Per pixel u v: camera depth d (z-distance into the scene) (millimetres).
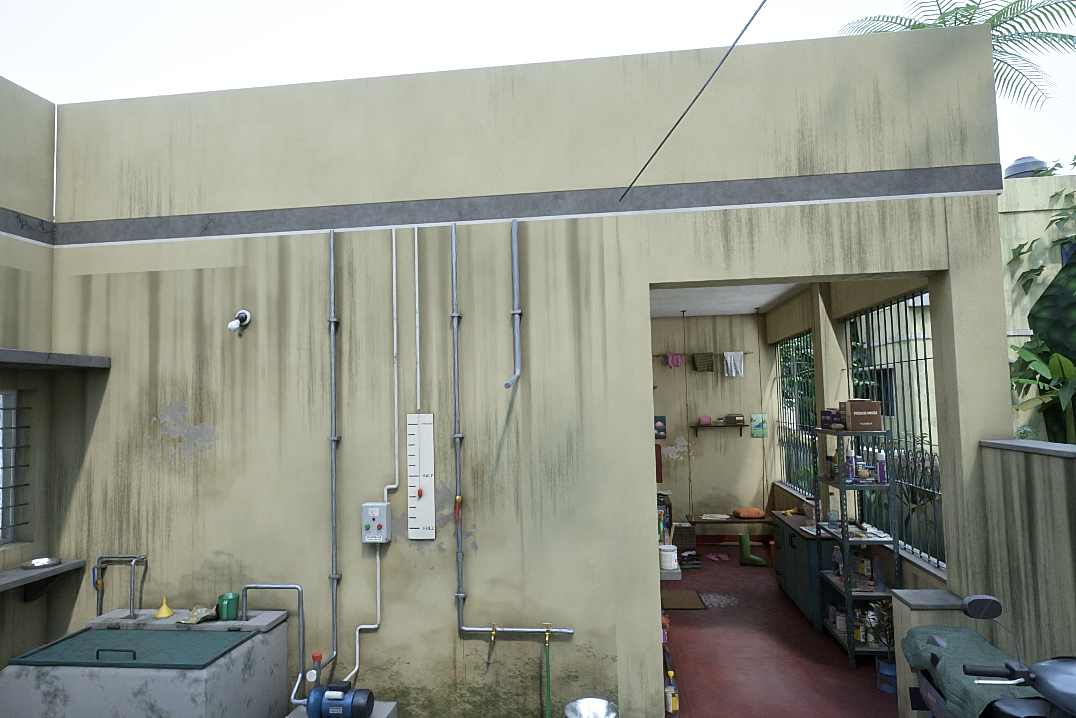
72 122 4398
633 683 3759
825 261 3765
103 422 4246
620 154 3942
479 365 3972
